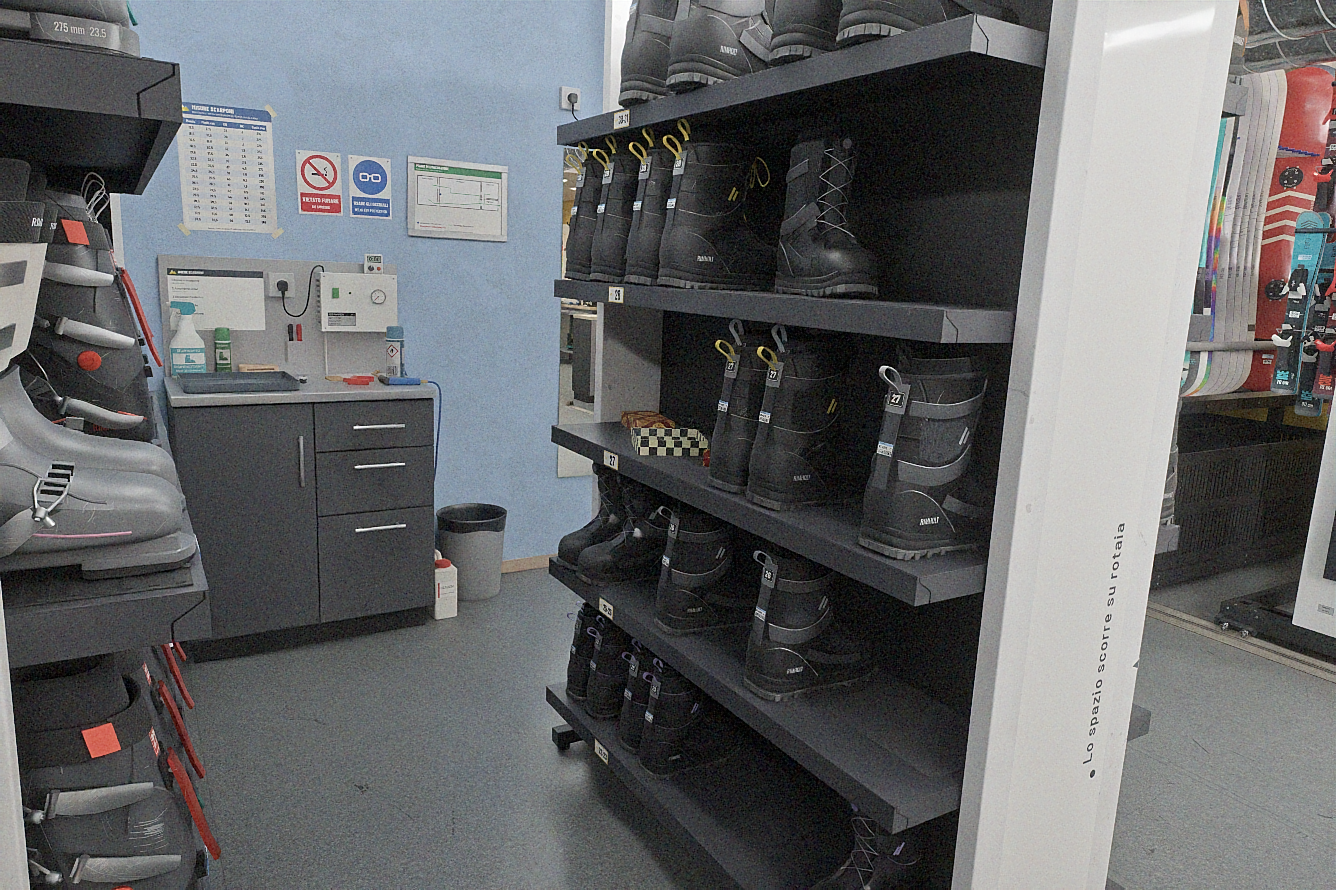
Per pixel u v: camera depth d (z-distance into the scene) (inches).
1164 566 159.07
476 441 149.05
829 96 63.27
